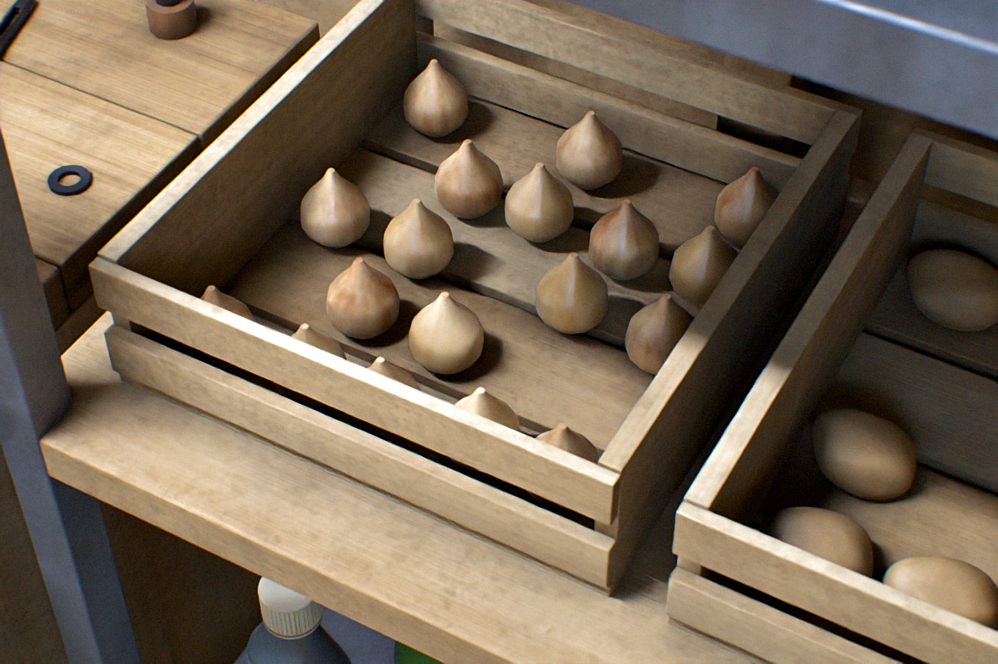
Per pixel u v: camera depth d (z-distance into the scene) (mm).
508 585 851
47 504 958
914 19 492
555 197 982
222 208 951
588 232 1013
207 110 1136
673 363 828
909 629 741
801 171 923
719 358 871
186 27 1185
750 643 804
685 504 772
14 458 942
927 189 1093
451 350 911
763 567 763
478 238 1009
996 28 489
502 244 1006
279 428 887
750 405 810
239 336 852
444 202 1005
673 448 853
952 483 883
